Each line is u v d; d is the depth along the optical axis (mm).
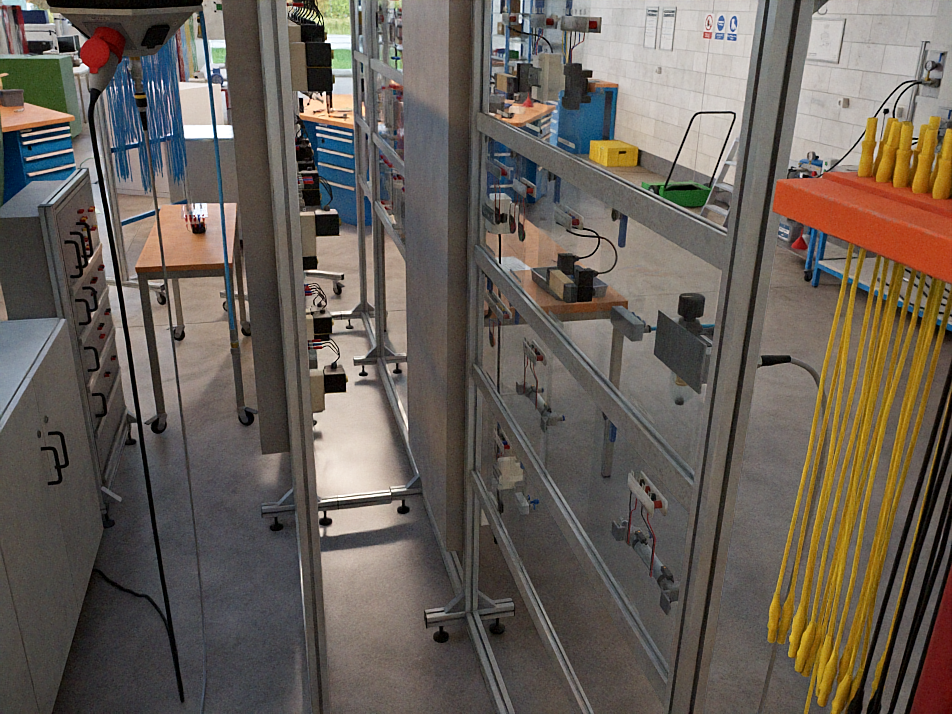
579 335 5112
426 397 2701
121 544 3073
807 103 7263
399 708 2384
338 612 2753
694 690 1165
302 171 2135
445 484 2487
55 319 2734
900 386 4504
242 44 2562
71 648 2578
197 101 8533
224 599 2802
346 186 7401
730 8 8326
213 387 4329
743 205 909
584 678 2503
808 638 772
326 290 5815
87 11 1767
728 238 944
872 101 6490
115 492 3394
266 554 3034
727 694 2456
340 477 3534
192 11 1868
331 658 2560
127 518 3227
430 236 2426
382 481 3511
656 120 10068
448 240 2194
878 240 552
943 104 5443
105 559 2989
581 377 1470
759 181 890
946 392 590
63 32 18055
